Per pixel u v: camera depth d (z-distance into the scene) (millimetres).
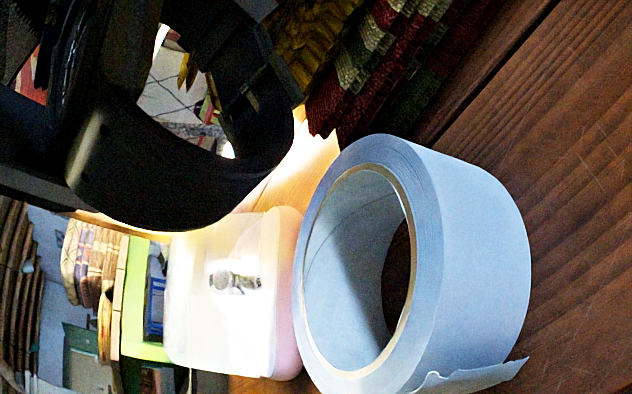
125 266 1087
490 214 136
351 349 170
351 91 203
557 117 146
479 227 129
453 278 115
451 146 193
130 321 1012
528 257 140
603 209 122
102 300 977
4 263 3059
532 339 131
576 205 132
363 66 197
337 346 168
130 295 1070
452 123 204
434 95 214
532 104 158
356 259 203
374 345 181
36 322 4403
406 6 178
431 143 212
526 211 149
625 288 108
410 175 137
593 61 137
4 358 2551
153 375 8220
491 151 171
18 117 50
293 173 355
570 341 119
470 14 185
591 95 135
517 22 174
